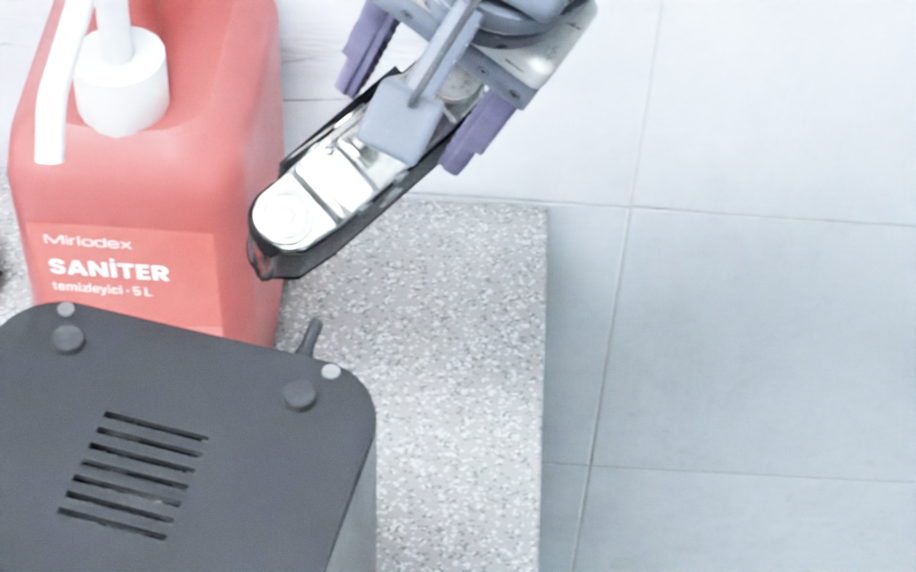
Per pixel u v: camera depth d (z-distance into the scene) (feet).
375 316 3.633
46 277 3.037
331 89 3.665
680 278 4.062
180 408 2.235
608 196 3.872
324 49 3.584
